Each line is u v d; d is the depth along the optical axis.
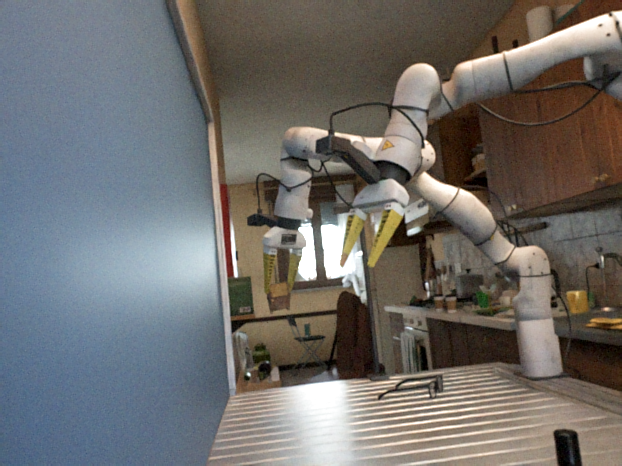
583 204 2.577
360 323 2.357
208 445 1.056
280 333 7.577
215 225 1.703
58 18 0.410
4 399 0.276
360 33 3.435
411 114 0.914
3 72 0.309
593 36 0.835
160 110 0.843
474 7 3.248
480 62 0.910
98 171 0.478
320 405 1.391
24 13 0.347
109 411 0.448
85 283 0.416
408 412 1.230
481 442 0.968
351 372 2.299
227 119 4.856
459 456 0.905
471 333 2.853
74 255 0.397
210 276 1.396
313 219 7.777
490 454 0.906
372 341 1.696
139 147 0.661
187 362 0.885
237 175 7.195
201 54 2.926
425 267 5.436
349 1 3.032
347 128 5.518
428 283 4.074
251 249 7.667
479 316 2.739
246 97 4.357
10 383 0.284
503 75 0.892
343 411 1.304
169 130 0.918
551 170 2.371
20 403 0.293
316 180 7.769
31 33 0.355
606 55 0.833
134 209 0.604
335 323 7.664
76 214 0.410
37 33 0.365
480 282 3.753
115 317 0.490
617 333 1.671
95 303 0.436
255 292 7.606
